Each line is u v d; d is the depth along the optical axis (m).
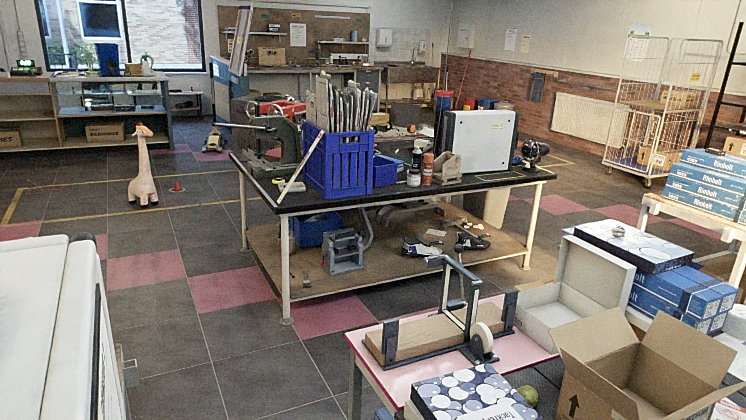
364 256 3.544
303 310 3.188
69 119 6.570
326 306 3.244
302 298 3.046
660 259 1.640
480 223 4.230
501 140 3.468
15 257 0.664
